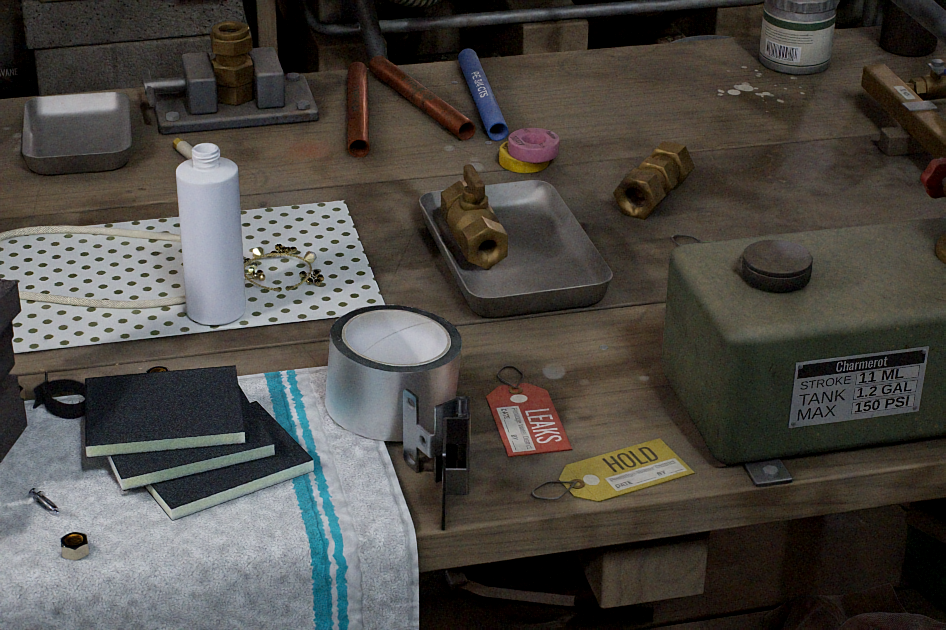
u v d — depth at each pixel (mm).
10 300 1396
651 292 1680
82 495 1395
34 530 1359
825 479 1437
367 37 3554
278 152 1918
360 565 1358
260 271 1683
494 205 1804
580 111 2015
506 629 2058
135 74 3407
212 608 1342
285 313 1633
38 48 3338
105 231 1748
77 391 1509
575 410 1513
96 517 1372
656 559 1478
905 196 1851
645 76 2099
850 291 1428
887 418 1447
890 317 1402
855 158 1924
